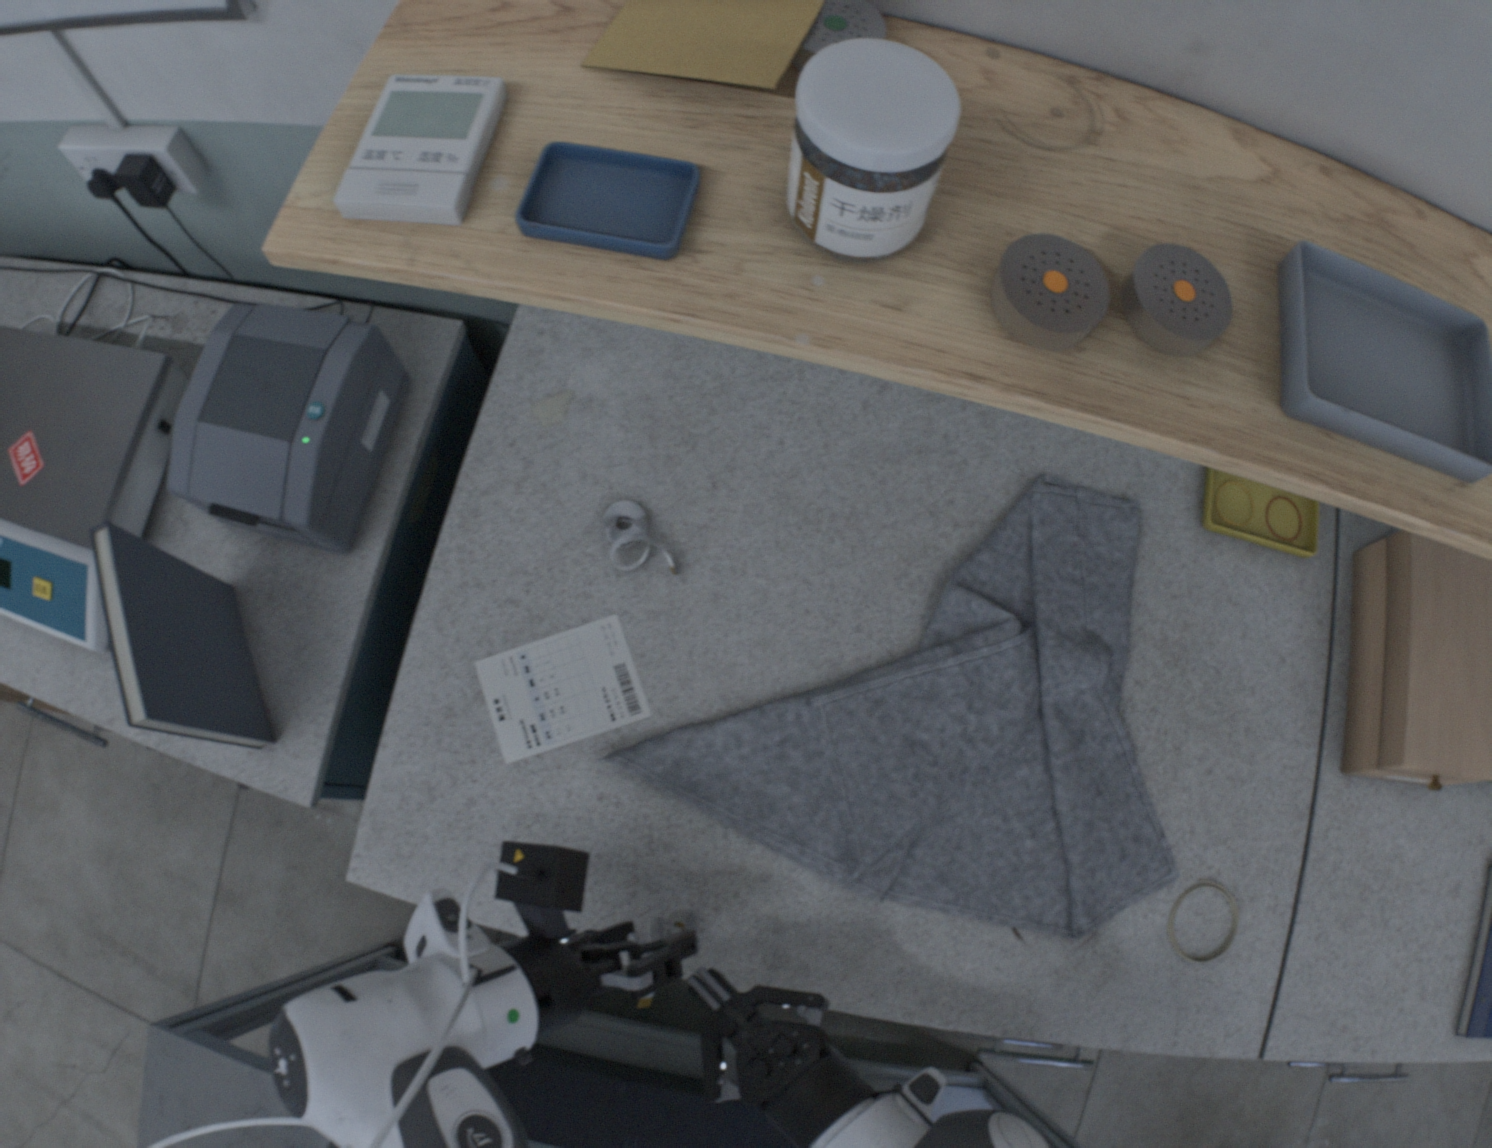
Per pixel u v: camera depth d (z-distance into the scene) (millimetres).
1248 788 891
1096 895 855
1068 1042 829
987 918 859
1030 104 527
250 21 647
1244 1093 1597
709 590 942
